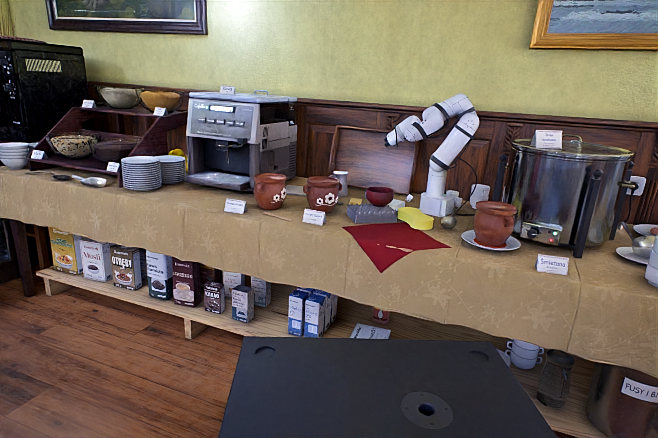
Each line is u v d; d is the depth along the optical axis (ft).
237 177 7.249
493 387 3.421
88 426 5.549
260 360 3.576
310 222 5.793
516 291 4.686
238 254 5.961
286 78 8.308
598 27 6.259
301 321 6.686
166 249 6.450
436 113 6.114
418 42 7.256
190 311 7.324
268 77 8.444
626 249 5.344
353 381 3.390
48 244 10.991
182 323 7.873
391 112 7.594
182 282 7.327
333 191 6.127
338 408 3.105
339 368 3.532
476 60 6.999
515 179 5.512
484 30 6.850
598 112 6.568
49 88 8.560
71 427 5.524
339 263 5.427
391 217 6.008
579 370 6.381
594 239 5.235
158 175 6.929
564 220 5.163
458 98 6.042
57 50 8.581
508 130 6.996
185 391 6.218
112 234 6.782
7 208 7.576
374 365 3.594
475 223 5.249
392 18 7.313
